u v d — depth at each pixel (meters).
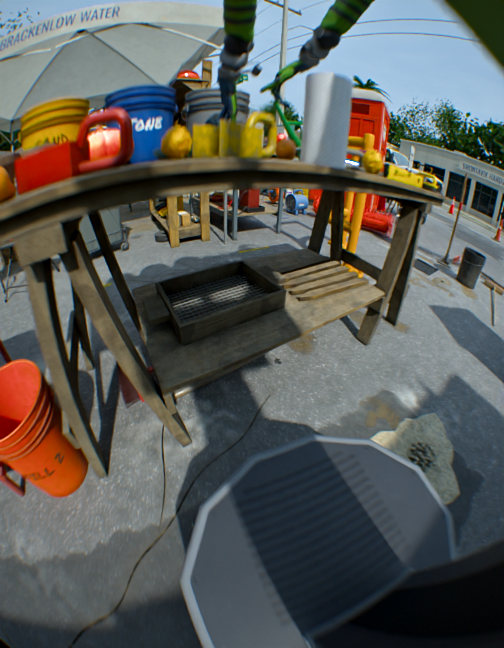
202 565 0.305
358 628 0.148
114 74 2.311
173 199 2.017
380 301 1.118
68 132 0.428
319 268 1.221
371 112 2.961
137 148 0.574
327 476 0.472
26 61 0.849
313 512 0.406
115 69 2.213
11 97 1.220
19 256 0.239
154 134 0.581
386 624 0.122
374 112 2.933
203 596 0.252
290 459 0.509
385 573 0.272
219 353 0.729
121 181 0.281
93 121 0.295
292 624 0.210
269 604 0.248
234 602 0.248
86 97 2.523
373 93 2.779
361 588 0.256
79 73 1.863
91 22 0.636
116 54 1.924
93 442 0.556
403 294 1.255
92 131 4.401
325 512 0.403
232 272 1.105
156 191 0.337
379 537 0.341
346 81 0.409
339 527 0.373
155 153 0.516
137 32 1.425
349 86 0.421
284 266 1.257
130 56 2.027
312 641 0.168
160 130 0.590
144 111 0.521
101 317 0.413
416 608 0.118
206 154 0.469
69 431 0.464
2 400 0.458
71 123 0.422
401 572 0.264
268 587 0.277
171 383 0.622
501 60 0.061
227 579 0.287
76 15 0.514
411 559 0.281
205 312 0.894
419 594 0.149
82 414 0.506
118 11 0.687
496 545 0.108
